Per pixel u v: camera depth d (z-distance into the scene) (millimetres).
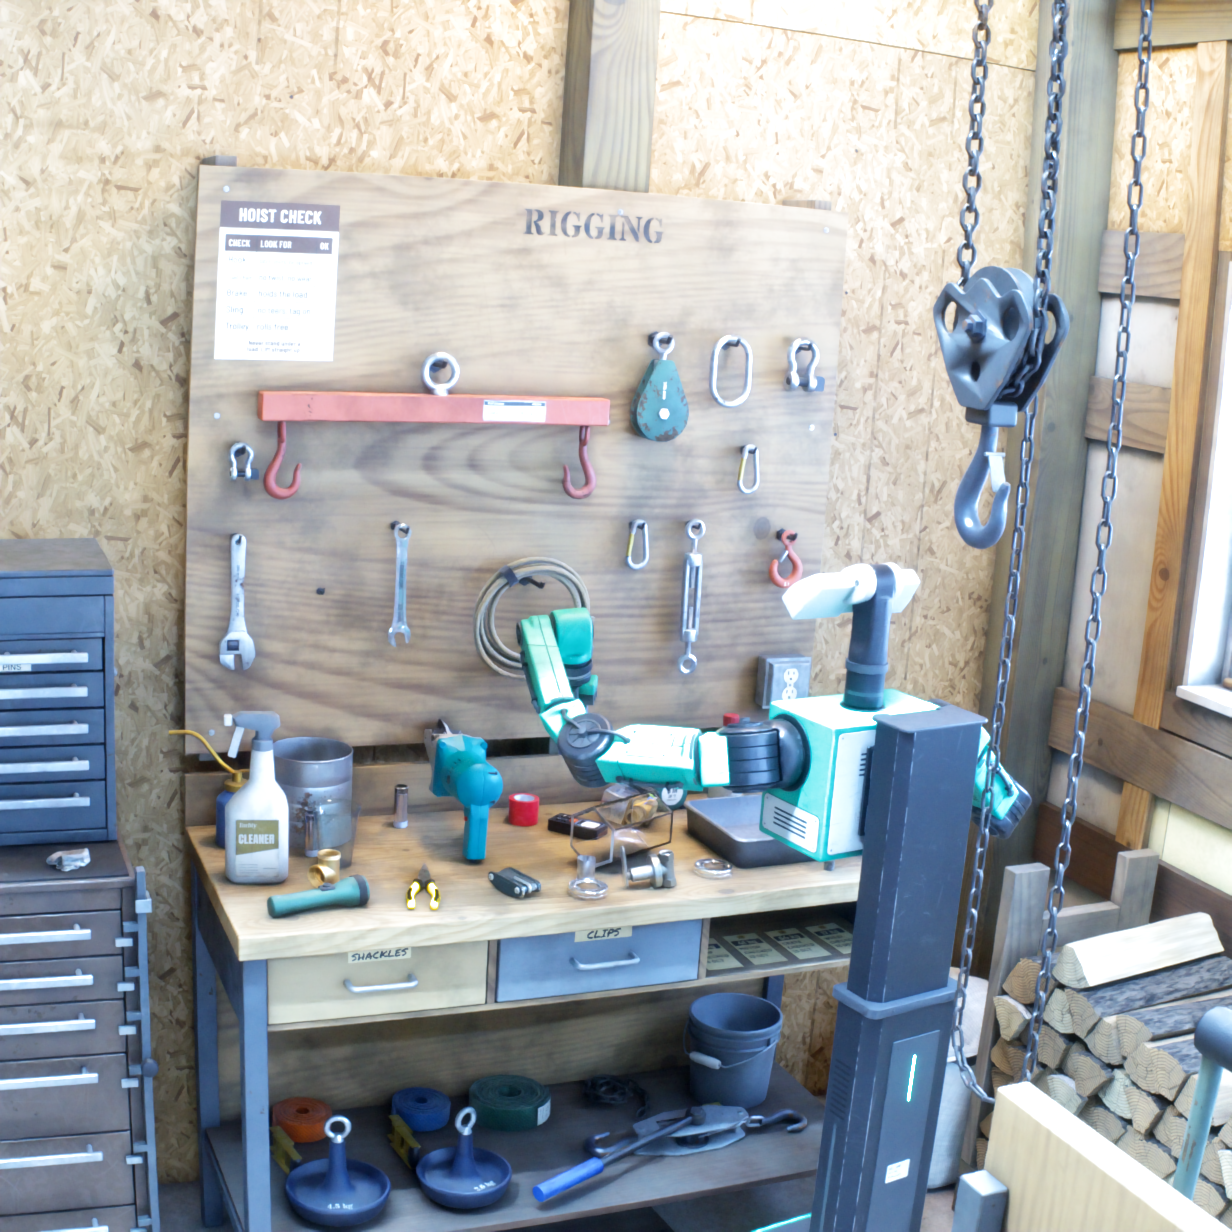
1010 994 3291
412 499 3086
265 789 2775
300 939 2616
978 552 3796
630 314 3172
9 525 2954
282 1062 3218
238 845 2772
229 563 2978
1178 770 3418
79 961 2587
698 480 3305
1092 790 3724
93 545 2821
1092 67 3490
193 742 3023
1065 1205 818
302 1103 3219
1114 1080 2981
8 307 2867
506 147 3162
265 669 3047
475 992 2800
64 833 2690
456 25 3068
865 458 3623
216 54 2908
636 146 3129
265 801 2772
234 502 2957
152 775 3164
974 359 1638
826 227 3290
